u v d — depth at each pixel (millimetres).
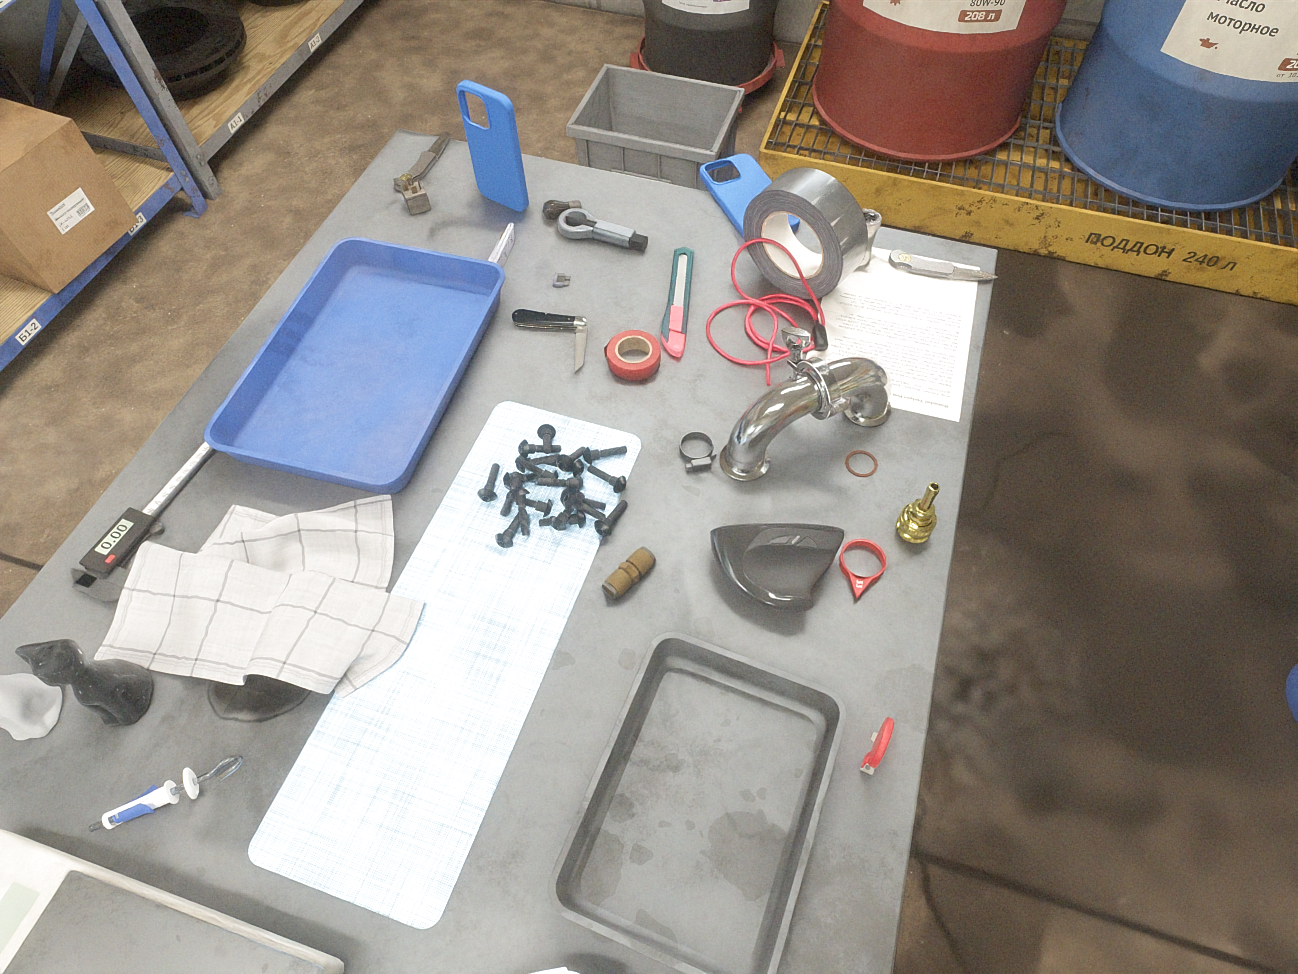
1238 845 1439
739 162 1070
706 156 2086
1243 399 1967
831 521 794
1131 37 1928
